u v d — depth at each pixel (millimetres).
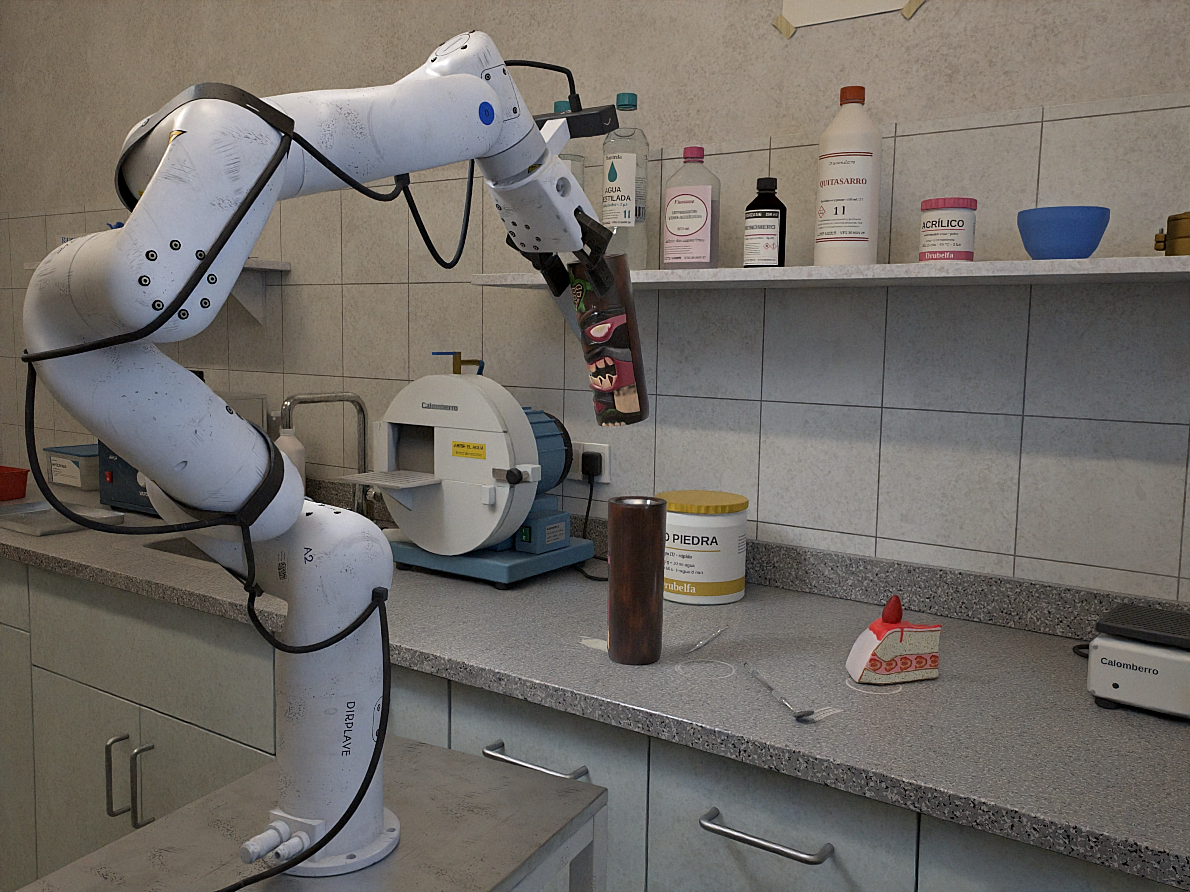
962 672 1252
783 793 1048
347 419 2228
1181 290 1316
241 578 968
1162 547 1349
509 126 1030
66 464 2517
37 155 2876
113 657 1758
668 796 1129
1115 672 1127
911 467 1529
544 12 1857
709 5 1670
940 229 1337
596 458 1821
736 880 1088
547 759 1224
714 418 1712
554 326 1888
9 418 3064
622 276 1189
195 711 1632
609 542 1255
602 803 1065
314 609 880
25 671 1934
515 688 1214
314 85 2218
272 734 1524
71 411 770
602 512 1858
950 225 1331
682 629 1408
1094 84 1362
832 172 1405
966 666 1275
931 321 1496
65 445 2898
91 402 764
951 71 1463
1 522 2024
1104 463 1380
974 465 1477
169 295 705
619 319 1193
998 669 1266
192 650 1625
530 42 1880
